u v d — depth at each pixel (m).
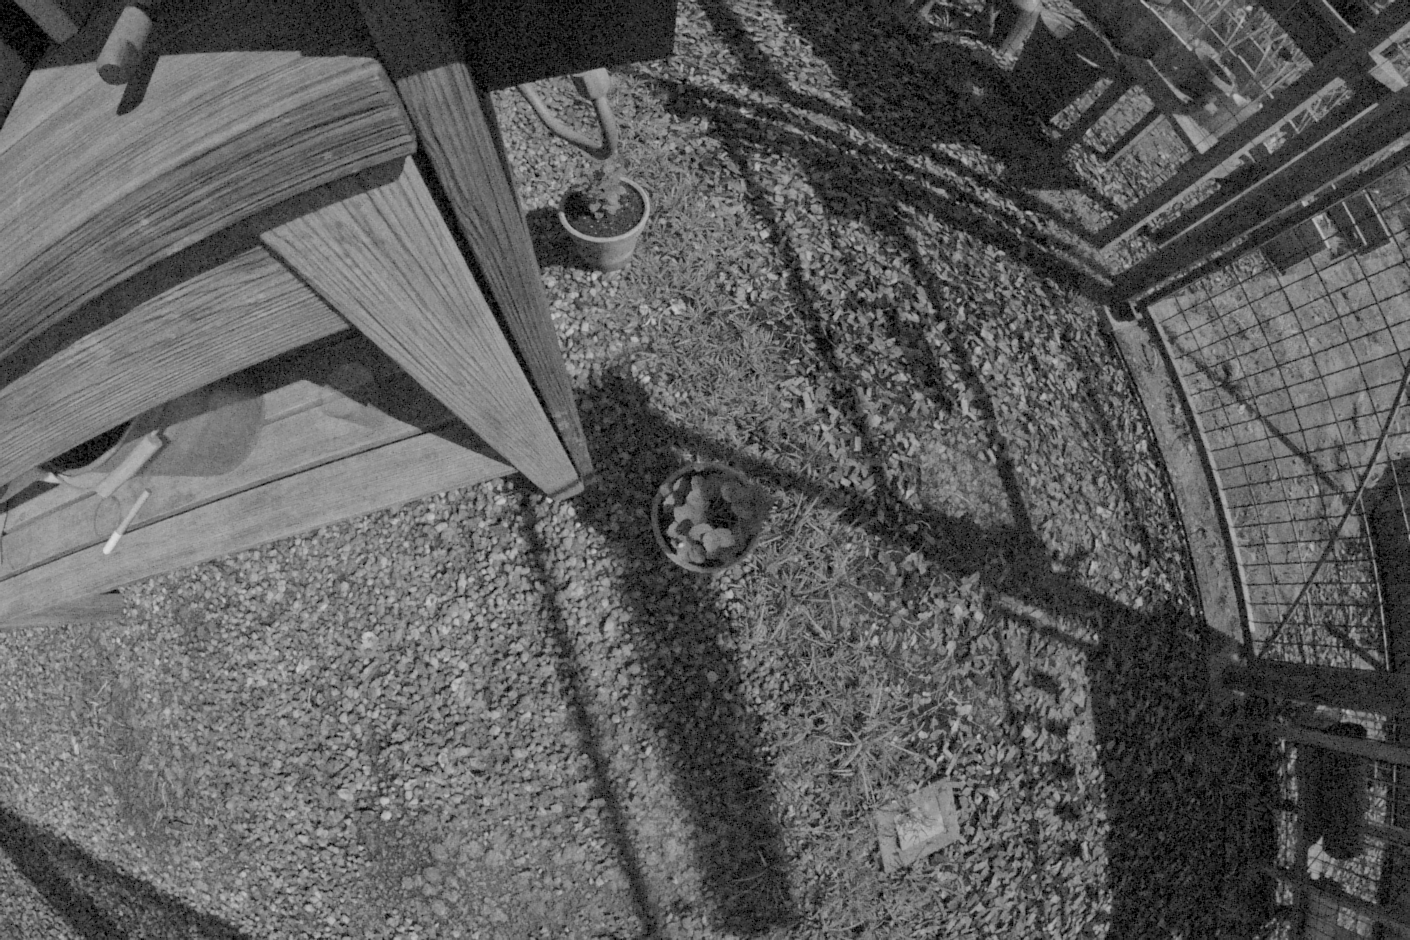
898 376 0.866
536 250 0.918
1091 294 0.903
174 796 0.721
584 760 0.747
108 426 0.183
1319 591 0.745
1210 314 0.904
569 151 0.984
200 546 0.520
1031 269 0.918
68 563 0.516
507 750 0.756
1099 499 0.817
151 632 0.790
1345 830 0.381
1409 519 0.635
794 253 0.926
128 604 0.801
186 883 0.678
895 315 0.902
